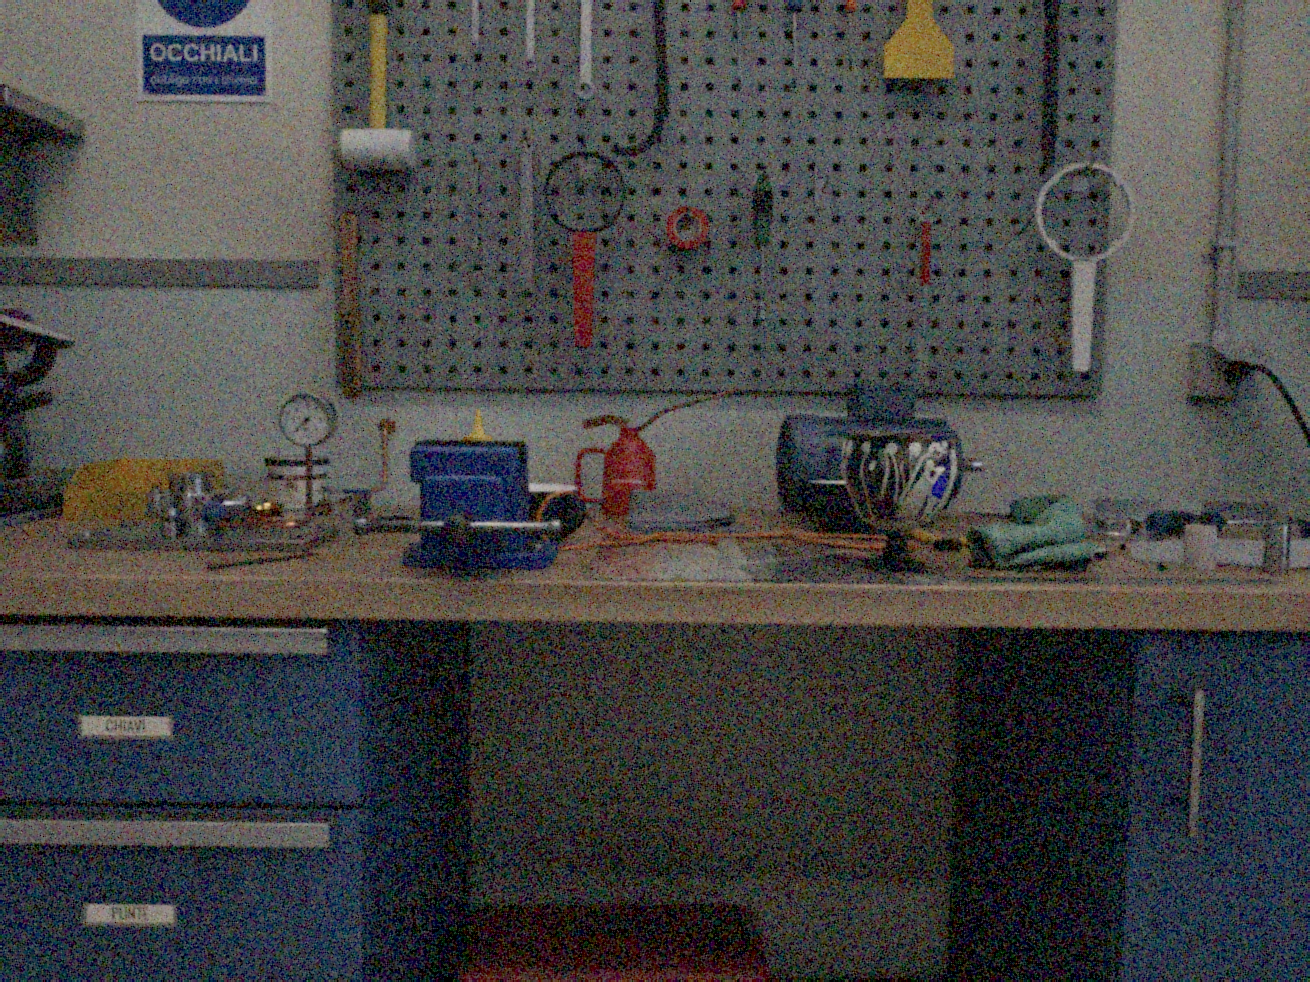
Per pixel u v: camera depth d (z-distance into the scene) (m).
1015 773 1.540
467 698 1.826
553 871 1.895
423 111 1.802
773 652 1.865
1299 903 1.182
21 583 1.138
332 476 1.847
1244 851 1.178
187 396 1.838
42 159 1.811
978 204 1.790
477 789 1.885
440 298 1.806
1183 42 1.787
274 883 1.186
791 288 1.802
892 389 1.643
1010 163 1.785
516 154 1.788
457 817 1.747
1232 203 1.781
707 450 1.840
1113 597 1.134
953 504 1.845
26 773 1.179
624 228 1.796
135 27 1.794
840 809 1.884
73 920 1.191
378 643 1.236
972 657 1.756
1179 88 1.793
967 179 1.788
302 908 1.188
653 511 1.658
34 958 1.194
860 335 1.807
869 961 1.904
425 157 1.789
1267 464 1.837
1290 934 1.185
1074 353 1.769
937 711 1.871
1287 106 1.794
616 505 1.726
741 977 1.508
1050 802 1.402
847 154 1.786
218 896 1.188
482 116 1.784
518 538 1.217
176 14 1.789
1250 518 1.726
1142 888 1.182
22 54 1.798
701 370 1.812
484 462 1.120
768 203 1.749
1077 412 1.832
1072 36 1.788
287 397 1.837
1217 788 1.173
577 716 1.875
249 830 1.155
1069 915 1.334
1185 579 1.184
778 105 1.780
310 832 1.155
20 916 1.191
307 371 1.834
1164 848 1.179
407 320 1.809
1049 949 1.399
